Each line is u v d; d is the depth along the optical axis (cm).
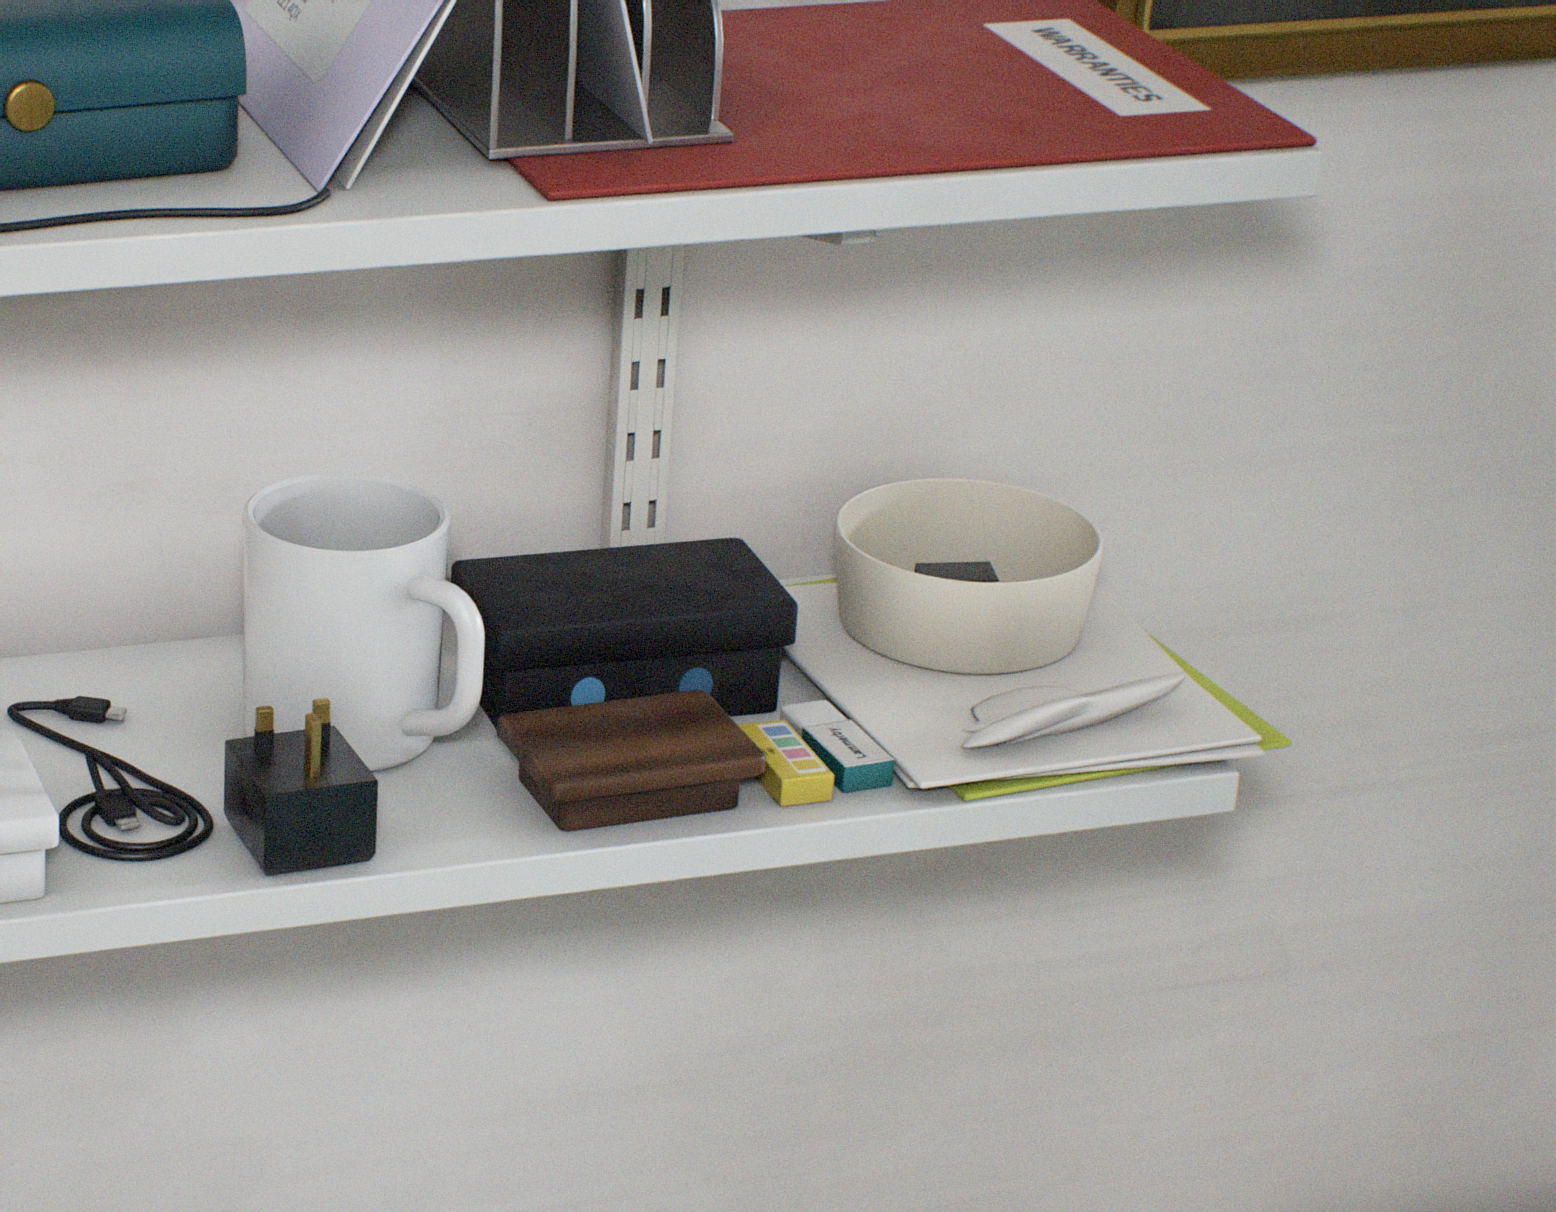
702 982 183.6
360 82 140.8
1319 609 185.2
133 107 139.3
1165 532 180.9
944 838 155.6
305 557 151.9
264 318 163.4
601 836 152.1
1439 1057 198.7
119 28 138.8
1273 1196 199.3
